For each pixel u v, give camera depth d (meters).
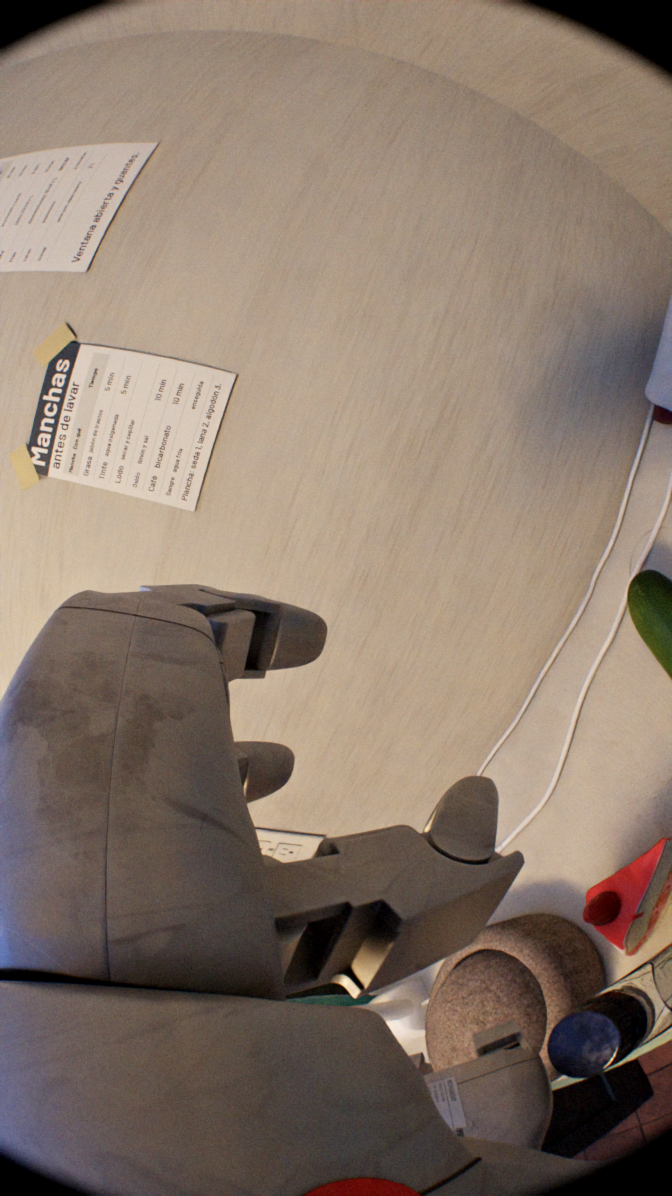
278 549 0.331
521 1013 0.180
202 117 0.161
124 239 0.212
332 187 0.214
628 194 0.199
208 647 0.072
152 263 0.227
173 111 0.151
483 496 0.334
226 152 0.187
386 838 0.072
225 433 0.291
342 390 0.288
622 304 0.265
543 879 0.307
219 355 0.267
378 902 0.055
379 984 0.055
